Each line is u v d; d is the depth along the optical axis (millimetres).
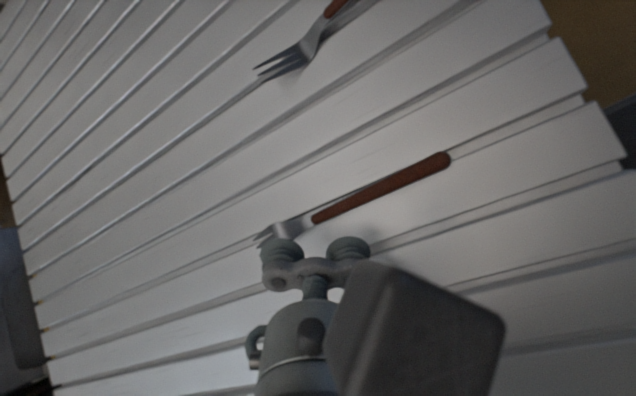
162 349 348
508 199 204
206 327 316
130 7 360
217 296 308
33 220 479
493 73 196
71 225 429
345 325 53
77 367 432
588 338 184
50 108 447
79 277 425
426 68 214
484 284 212
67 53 423
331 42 246
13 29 493
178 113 327
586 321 178
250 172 286
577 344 183
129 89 363
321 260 177
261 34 276
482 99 199
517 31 190
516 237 193
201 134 313
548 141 184
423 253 218
